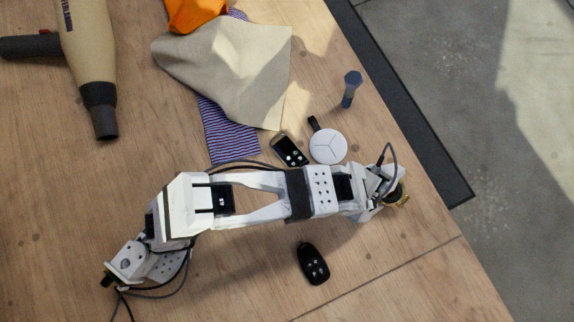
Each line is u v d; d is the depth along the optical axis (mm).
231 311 525
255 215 363
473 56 1643
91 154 597
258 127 597
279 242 551
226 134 598
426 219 556
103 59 587
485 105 1574
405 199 511
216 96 586
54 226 565
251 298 529
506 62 1631
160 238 391
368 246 546
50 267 548
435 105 1579
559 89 1588
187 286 536
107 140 600
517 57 1637
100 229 562
